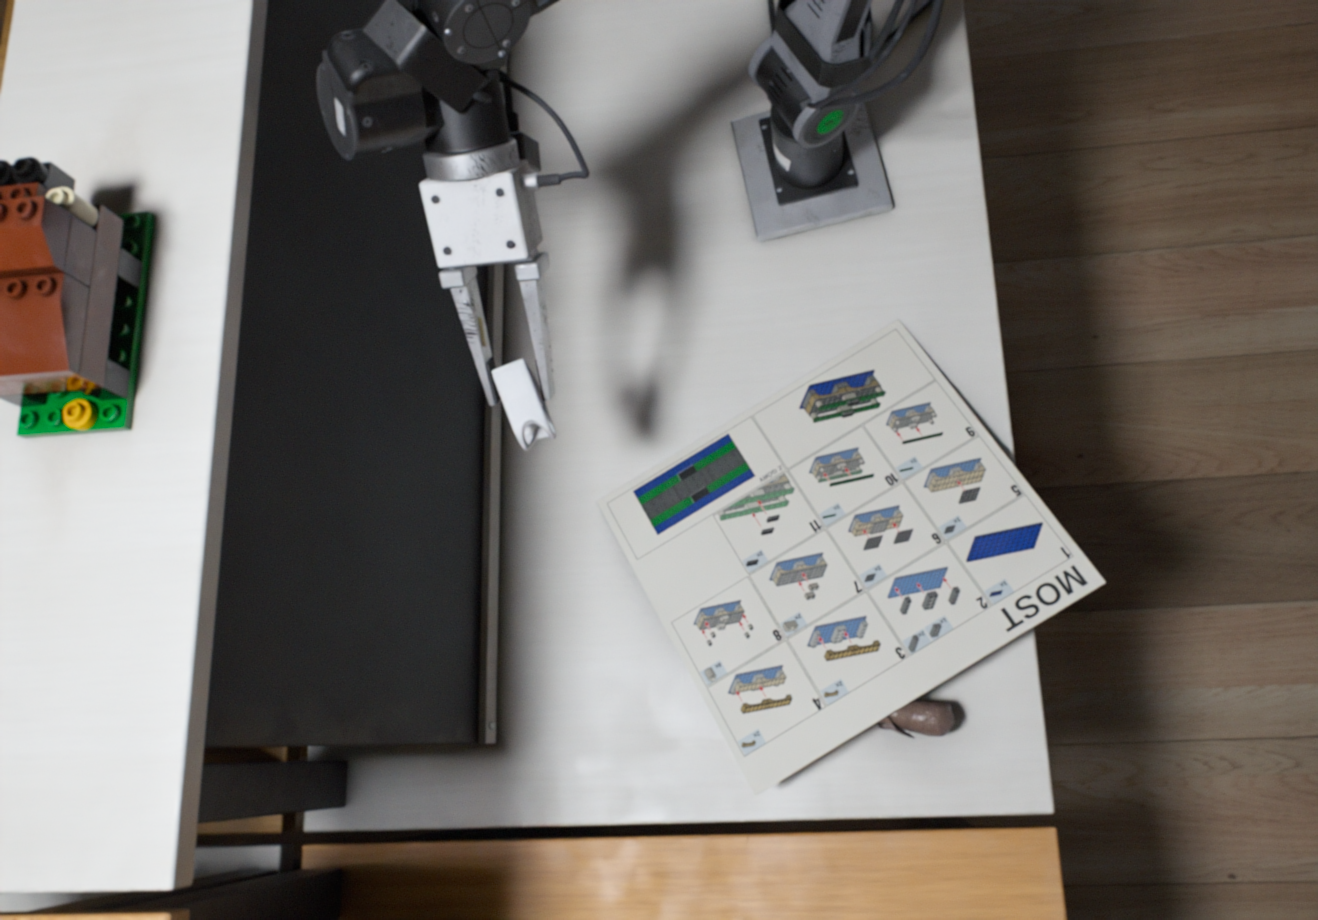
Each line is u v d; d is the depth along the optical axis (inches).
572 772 37.06
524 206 28.80
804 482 37.81
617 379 40.55
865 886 34.84
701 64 43.55
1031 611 34.19
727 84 43.15
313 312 34.90
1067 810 61.37
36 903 38.50
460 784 37.49
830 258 40.61
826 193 40.68
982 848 34.65
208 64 25.36
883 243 40.47
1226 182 69.60
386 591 35.24
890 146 41.45
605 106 43.67
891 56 42.44
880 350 39.24
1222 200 69.33
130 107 25.36
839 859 35.16
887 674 34.43
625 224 42.18
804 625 35.71
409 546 36.34
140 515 22.59
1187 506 64.74
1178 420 66.13
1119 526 65.00
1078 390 67.46
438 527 37.52
